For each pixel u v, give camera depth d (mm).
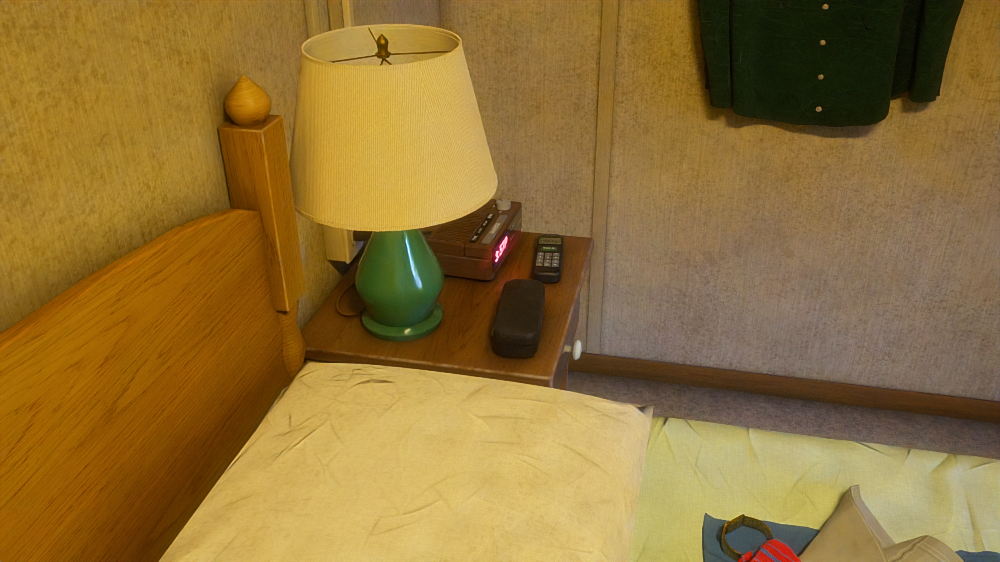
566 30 1927
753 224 2045
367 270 1321
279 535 877
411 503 909
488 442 997
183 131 1032
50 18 805
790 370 2208
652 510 1092
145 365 931
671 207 2070
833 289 2079
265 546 866
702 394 2255
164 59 981
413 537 868
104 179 902
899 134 1876
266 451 1006
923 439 2096
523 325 1303
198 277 1016
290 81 1286
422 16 1847
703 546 1042
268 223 1150
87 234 885
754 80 1845
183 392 1010
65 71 831
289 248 1195
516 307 1347
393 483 935
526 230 2184
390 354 1324
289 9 1260
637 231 2119
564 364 1562
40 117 805
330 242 1466
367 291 1320
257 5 1170
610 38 1908
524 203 2149
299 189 1204
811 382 2203
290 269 1205
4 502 751
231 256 1085
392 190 1149
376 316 1350
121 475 910
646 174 2045
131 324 900
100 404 864
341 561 843
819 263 2055
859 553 983
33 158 802
